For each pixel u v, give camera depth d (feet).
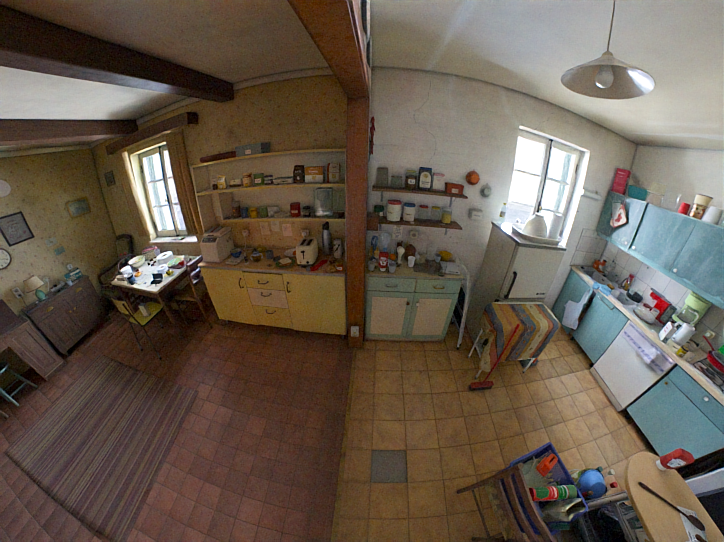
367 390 5.895
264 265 6.474
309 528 2.567
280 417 4.918
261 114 5.375
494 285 6.235
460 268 7.578
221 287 6.784
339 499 3.188
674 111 1.731
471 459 3.855
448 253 7.154
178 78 2.878
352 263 5.760
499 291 5.920
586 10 1.042
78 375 3.945
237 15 1.861
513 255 5.251
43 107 1.694
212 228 6.620
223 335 7.316
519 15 1.596
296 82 4.910
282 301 6.852
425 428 4.782
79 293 5.120
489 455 3.854
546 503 1.830
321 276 6.294
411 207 6.273
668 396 2.365
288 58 3.826
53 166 3.830
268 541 2.202
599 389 4.632
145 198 7.038
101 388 3.939
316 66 4.536
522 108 4.723
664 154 3.293
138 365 5.230
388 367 6.646
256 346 7.072
